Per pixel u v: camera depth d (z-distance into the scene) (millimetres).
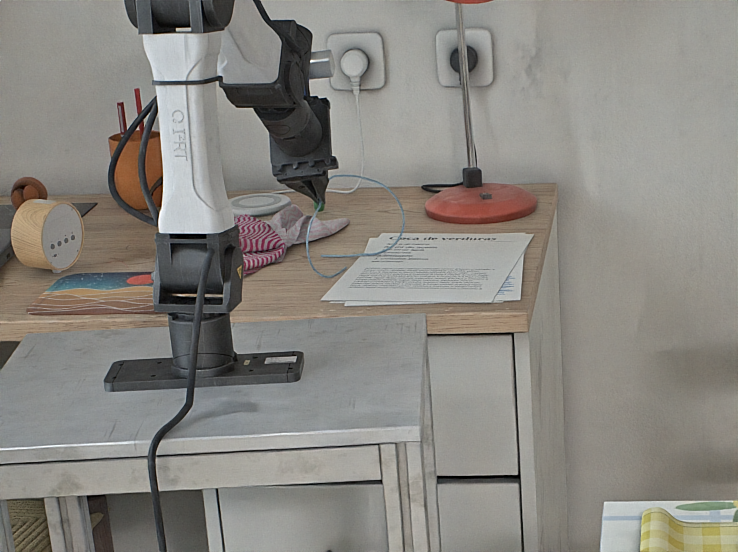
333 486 2163
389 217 2455
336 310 2070
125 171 2532
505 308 2049
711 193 2604
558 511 2573
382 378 1777
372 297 2102
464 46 2436
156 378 1777
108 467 1658
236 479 1668
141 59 2589
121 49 2586
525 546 2175
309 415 1690
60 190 2678
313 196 2160
